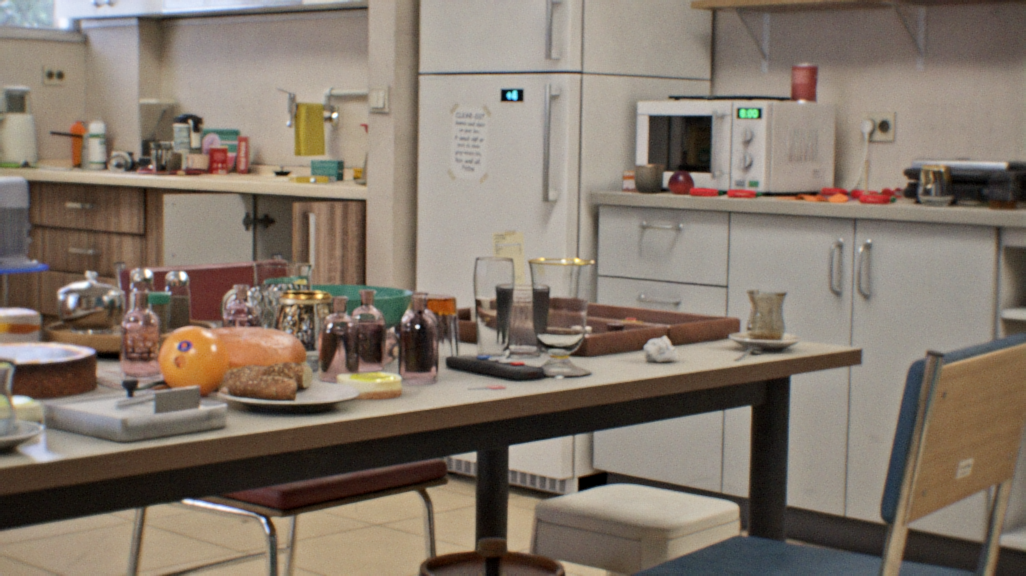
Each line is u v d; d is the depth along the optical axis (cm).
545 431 235.3
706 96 502.4
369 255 551.9
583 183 501.7
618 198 493.4
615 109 509.4
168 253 587.4
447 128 528.5
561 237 498.9
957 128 488.2
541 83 501.2
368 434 200.4
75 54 758.6
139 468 178.1
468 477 544.9
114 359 245.0
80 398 192.8
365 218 555.4
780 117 484.2
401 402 210.9
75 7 739.1
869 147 507.9
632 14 511.8
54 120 753.6
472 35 519.2
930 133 494.1
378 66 544.5
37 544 448.0
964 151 487.0
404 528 473.5
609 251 499.9
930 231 428.7
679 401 255.9
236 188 601.6
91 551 441.7
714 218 473.7
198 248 594.1
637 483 505.6
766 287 463.1
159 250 645.7
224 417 190.1
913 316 433.1
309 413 201.6
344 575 422.4
